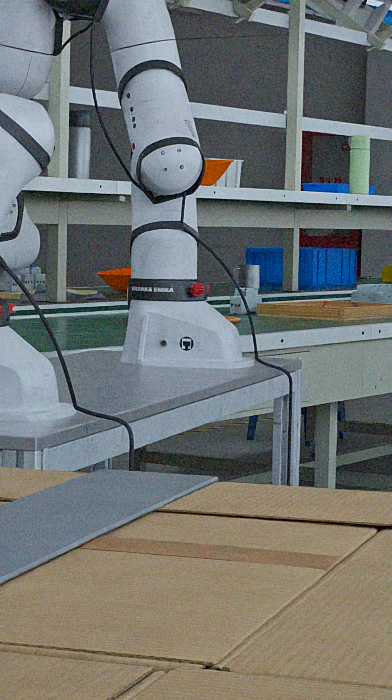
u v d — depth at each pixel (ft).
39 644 1.329
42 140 6.894
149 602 1.480
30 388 6.694
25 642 1.335
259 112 18.505
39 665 1.265
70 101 15.622
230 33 60.515
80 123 16.249
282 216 18.794
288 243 19.075
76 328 12.483
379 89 56.888
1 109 6.808
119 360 9.518
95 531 1.752
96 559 1.662
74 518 1.825
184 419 7.858
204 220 17.436
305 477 19.113
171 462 20.036
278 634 1.372
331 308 14.319
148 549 1.707
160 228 9.325
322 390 13.173
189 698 1.180
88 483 2.069
